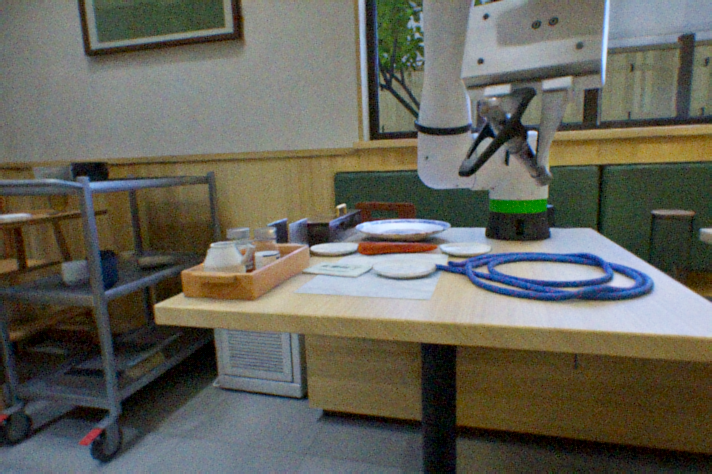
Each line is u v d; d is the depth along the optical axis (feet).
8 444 4.759
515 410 4.431
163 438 4.872
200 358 6.897
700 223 4.757
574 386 4.243
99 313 4.356
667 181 4.768
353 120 5.802
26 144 7.234
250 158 6.242
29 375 6.515
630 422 4.169
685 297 1.891
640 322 1.628
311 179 6.086
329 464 4.357
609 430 4.230
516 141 1.249
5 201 6.638
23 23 6.844
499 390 4.437
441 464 3.033
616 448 4.405
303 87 5.896
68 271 4.956
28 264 6.269
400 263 2.607
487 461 4.322
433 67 3.028
